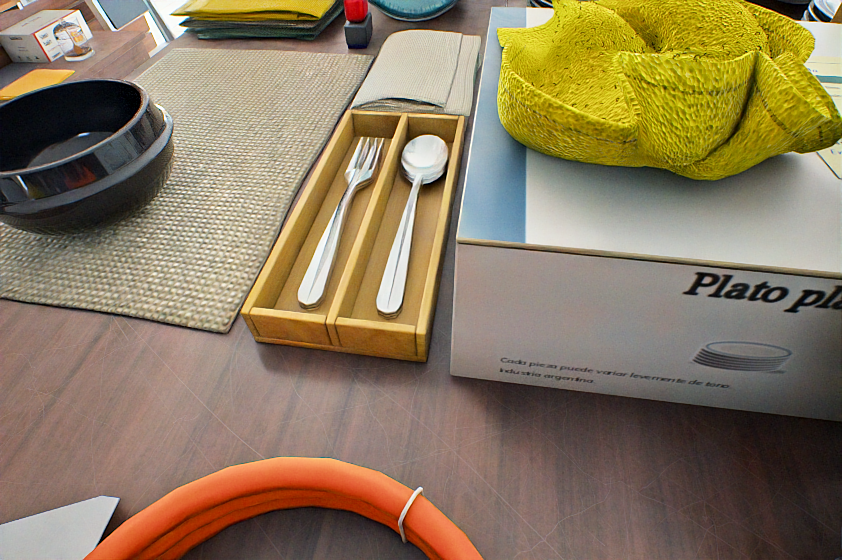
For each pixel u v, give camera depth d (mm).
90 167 313
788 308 189
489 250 191
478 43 553
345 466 197
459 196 390
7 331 306
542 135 196
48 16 1900
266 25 623
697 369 232
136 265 341
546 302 211
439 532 179
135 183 342
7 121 369
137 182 343
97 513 218
